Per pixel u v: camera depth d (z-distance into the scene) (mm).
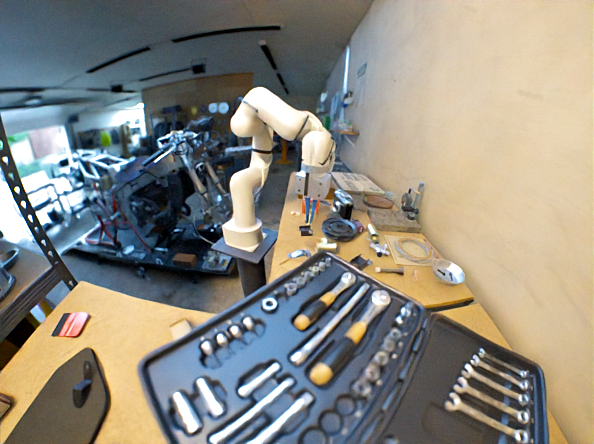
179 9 964
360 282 428
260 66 3159
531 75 201
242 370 236
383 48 976
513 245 314
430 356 257
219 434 146
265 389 225
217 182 1409
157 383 184
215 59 2517
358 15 1240
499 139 343
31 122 1766
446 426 150
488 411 152
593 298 110
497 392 174
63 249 1424
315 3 1117
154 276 1438
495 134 354
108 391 155
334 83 2987
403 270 481
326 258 483
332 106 2907
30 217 1891
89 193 3195
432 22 474
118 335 250
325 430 174
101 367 183
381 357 258
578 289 142
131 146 6083
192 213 2577
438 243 624
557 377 125
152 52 1683
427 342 284
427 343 282
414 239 640
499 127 336
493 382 184
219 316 304
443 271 497
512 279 305
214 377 218
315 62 2874
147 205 1223
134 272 1425
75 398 108
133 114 5905
